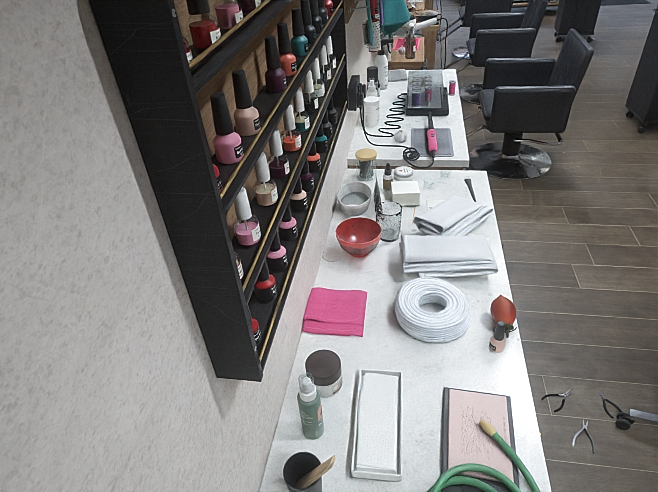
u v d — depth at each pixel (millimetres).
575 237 2767
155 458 483
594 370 2047
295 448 905
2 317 292
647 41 3596
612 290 2412
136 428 446
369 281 1261
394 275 1273
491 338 1045
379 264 1313
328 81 1124
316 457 804
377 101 1971
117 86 394
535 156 3497
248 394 769
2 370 293
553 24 6308
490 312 1100
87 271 367
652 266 2529
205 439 606
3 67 284
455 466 823
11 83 290
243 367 605
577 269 2552
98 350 385
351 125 1899
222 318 552
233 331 564
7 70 287
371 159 1616
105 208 386
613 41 5567
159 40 363
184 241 487
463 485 815
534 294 2428
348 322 1132
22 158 301
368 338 1107
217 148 543
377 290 1232
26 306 310
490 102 3237
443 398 962
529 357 2124
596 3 5336
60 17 328
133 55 374
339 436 918
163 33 359
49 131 322
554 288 2452
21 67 297
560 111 2949
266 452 889
